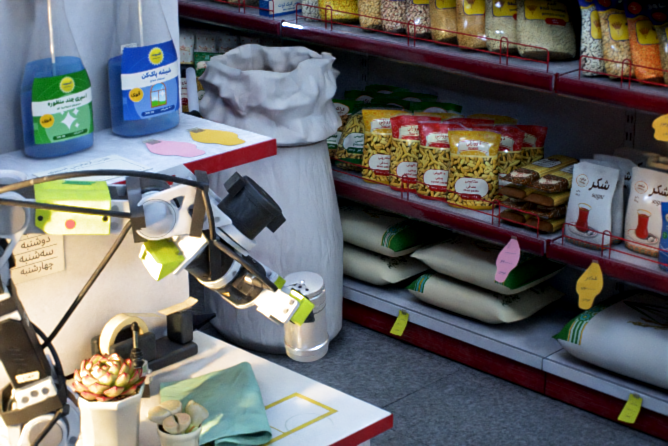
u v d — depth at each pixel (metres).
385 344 4.218
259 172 3.970
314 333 1.656
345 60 4.594
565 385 3.825
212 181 4.109
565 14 3.738
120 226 1.468
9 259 1.472
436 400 3.867
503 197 4.000
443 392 3.913
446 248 4.081
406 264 4.308
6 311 1.470
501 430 3.702
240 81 3.883
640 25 3.488
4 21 1.739
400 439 3.657
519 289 3.949
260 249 4.009
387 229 4.232
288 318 1.532
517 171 3.842
